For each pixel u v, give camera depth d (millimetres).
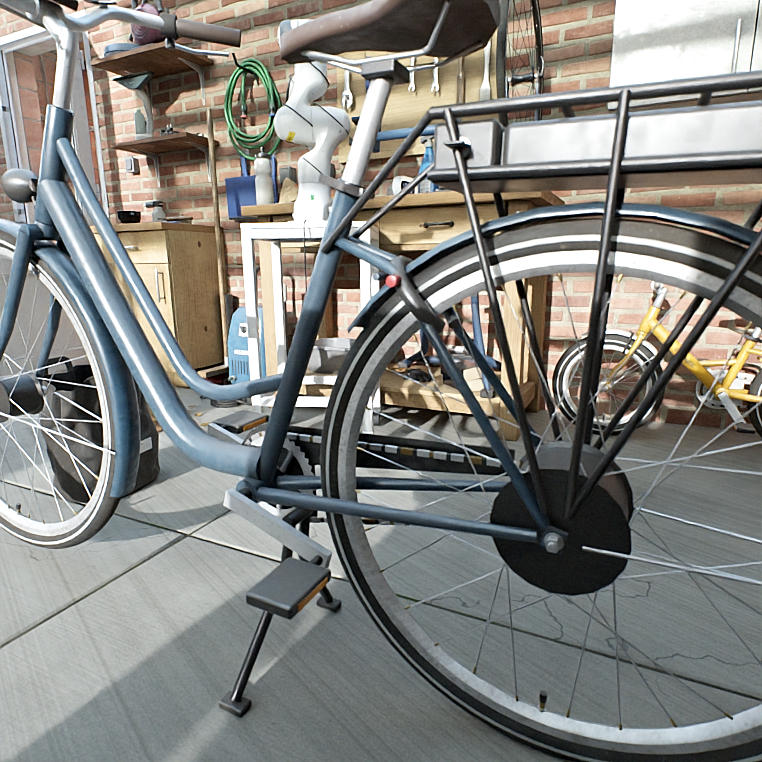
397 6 546
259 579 1128
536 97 514
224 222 3007
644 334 1903
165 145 2904
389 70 616
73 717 787
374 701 810
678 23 1680
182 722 776
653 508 1434
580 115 2120
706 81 453
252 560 1201
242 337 2714
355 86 2485
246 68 2651
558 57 2111
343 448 766
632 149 501
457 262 630
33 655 914
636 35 1735
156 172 3138
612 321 2218
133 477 1025
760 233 453
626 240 547
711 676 852
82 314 943
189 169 3042
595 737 682
